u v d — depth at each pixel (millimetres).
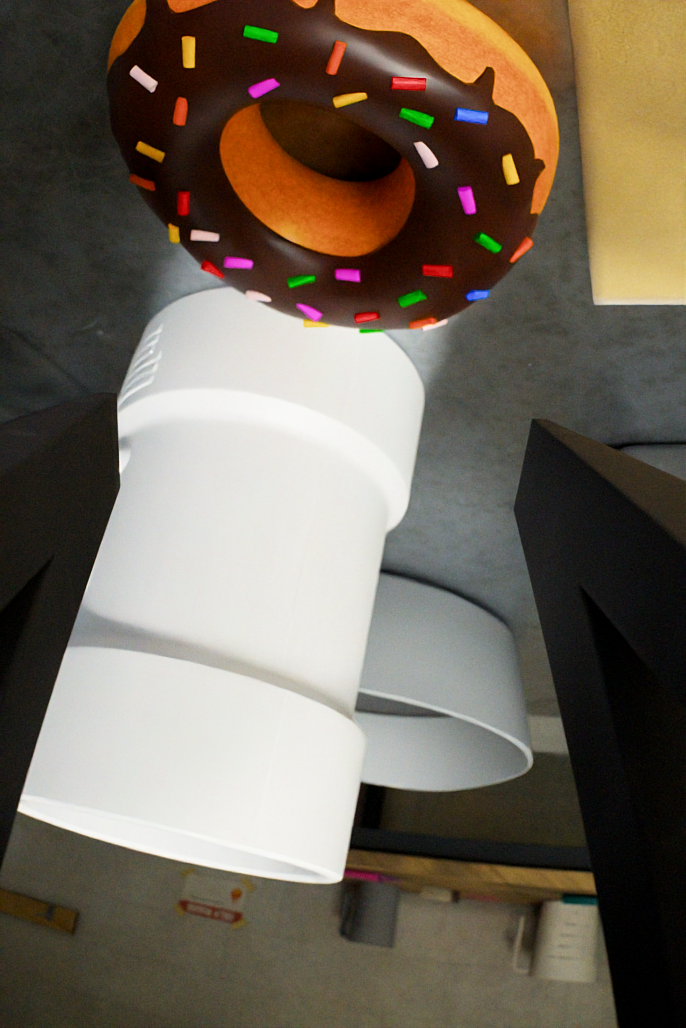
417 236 190
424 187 181
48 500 69
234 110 173
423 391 305
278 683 223
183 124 173
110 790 202
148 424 266
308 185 210
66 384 342
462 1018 1950
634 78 181
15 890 2522
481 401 304
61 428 71
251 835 205
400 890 2146
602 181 209
